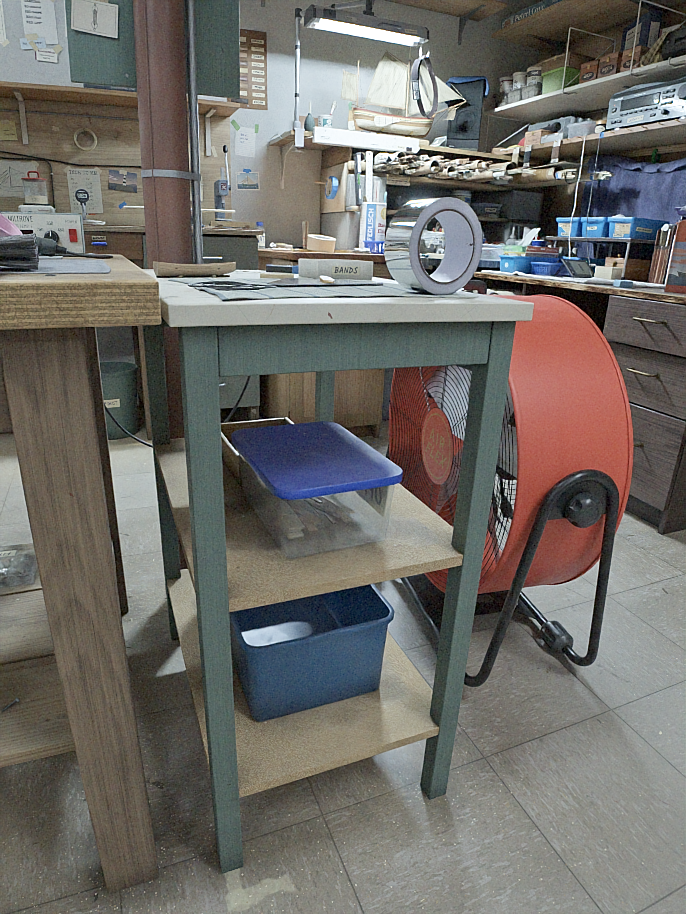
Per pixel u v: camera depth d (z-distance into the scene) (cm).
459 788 92.1
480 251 65.7
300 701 85.1
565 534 100.1
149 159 103.1
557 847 82.6
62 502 53.9
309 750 79.6
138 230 213.8
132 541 164.4
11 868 76.2
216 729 67.8
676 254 170.2
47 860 77.7
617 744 101.2
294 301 53.3
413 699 89.5
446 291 65.3
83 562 56.7
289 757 78.3
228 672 65.5
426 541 76.6
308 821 85.8
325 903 74.4
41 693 79.3
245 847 81.4
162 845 81.0
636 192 254.6
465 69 301.9
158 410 105.8
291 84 272.6
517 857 81.1
